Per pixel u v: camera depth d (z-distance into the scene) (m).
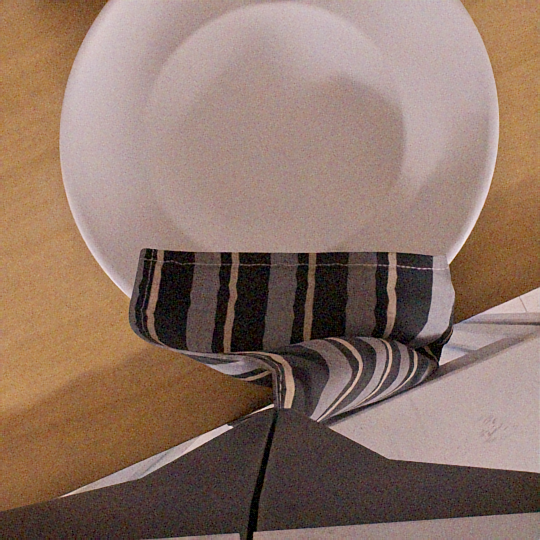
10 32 0.402
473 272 0.348
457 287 0.348
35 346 0.377
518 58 0.357
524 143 0.351
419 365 0.304
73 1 0.398
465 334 0.468
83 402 0.370
